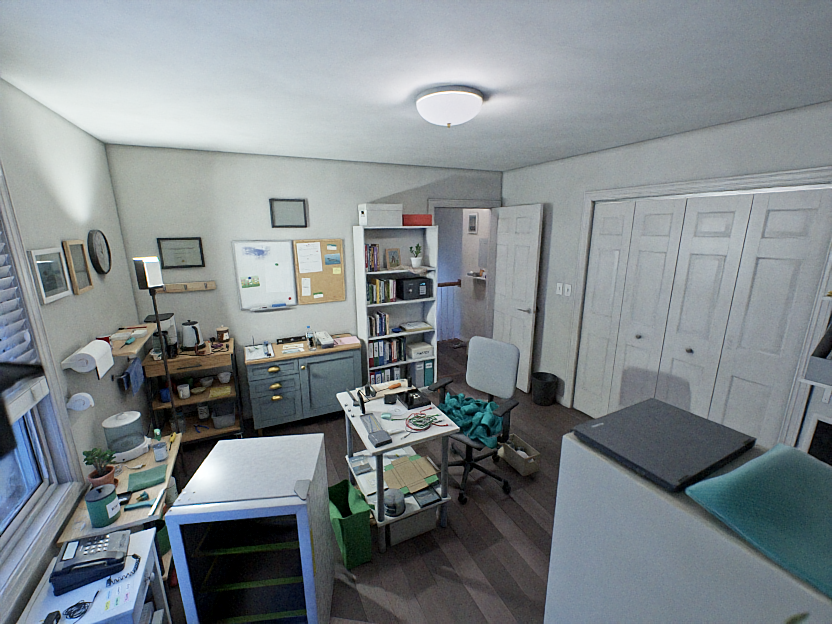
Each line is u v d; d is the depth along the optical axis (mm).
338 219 3479
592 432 839
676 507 645
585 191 3217
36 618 1197
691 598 638
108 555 1345
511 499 2437
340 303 3664
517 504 2393
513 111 1989
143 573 1356
